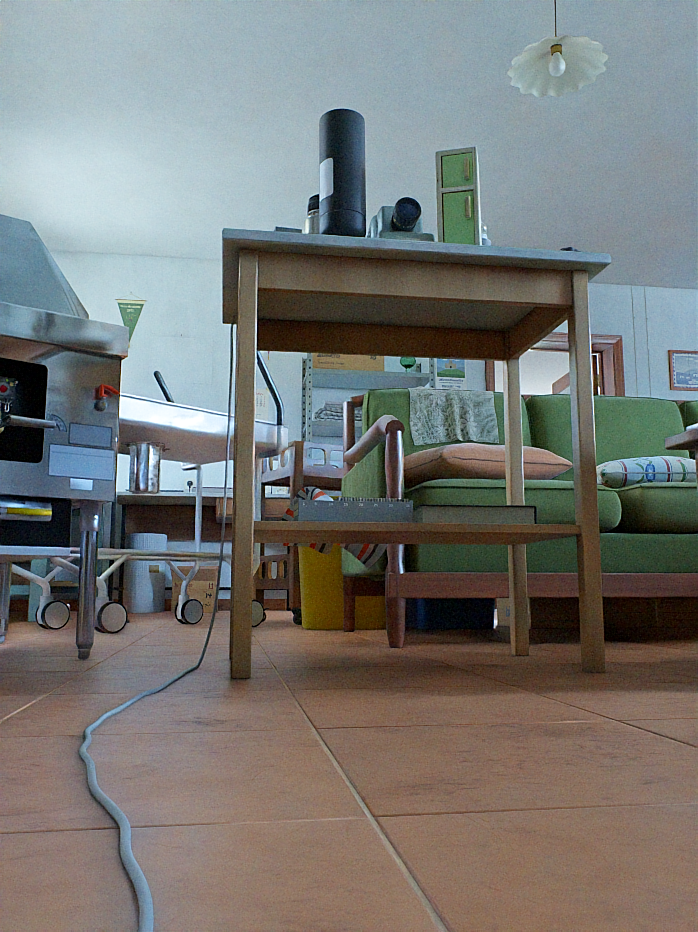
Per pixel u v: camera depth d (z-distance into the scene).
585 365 1.475
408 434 2.738
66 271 5.740
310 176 4.720
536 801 0.551
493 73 3.780
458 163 1.517
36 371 1.732
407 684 1.231
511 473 1.801
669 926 0.346
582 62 3.060
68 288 1.772
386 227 1.599
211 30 3.488
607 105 4.031
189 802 0.549
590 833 0.478
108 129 4.237
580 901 0.374
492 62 3.701
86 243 5.631
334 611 2.879
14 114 4.102
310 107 4.045
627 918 0.354
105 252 5.781
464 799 0.556
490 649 1.950
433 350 1.823
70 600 5.415
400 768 0.652
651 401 2.955
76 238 5.550
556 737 0.789
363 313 1.740
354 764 0.667
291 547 3.345
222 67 3.735
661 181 4.782
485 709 0.972
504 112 4.089
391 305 1.692
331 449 3.479
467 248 1.438
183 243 5.632
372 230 1.668
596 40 3.553
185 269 5.876
